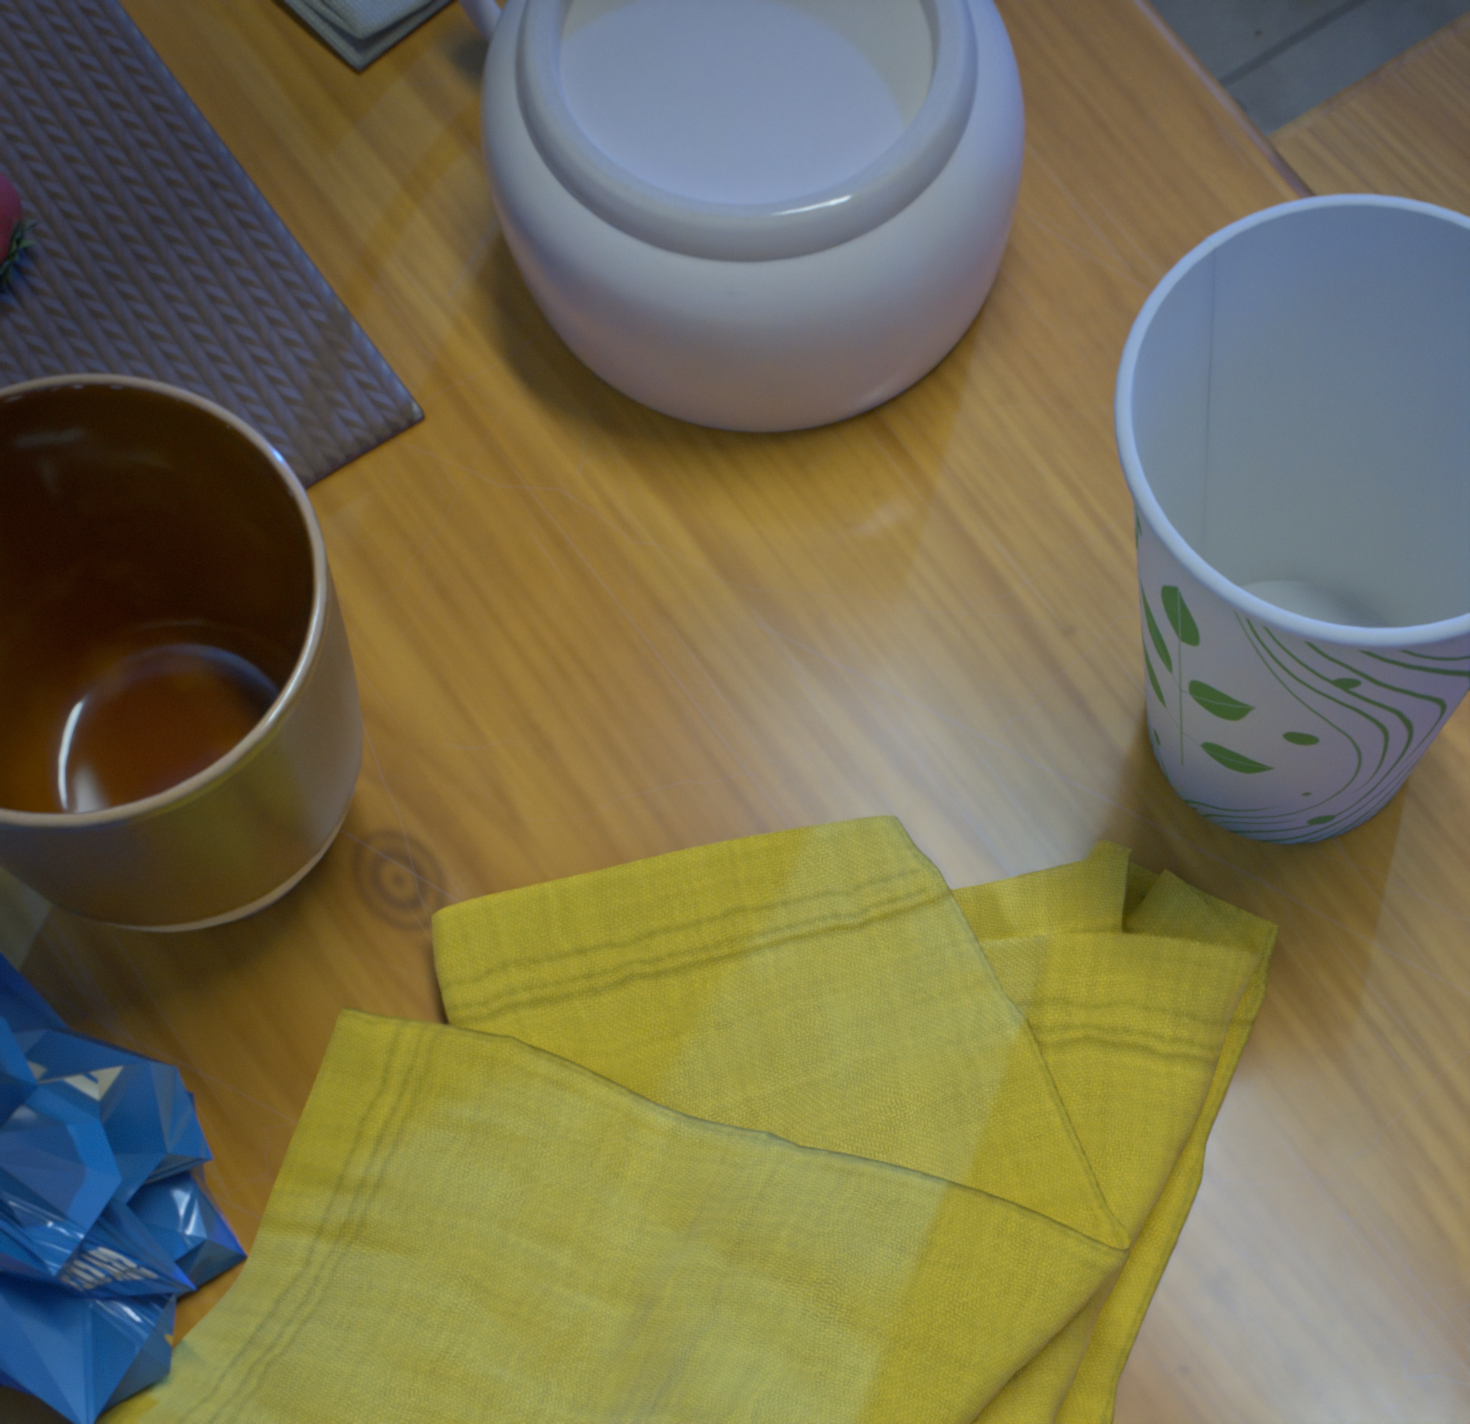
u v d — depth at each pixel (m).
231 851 0.465
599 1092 0.508
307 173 0.574
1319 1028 0.525
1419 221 0.450
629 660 0.544
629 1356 0.488
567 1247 0.497
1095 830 0.536
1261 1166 0.517
